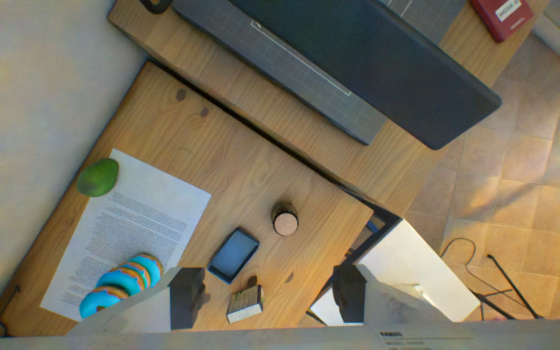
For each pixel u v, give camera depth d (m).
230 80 0.398
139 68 0.514
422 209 1.388
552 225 1.463
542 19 1.252
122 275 0.448
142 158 0.534
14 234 0.473
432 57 0.105
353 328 0.054
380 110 0.128
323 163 0.424
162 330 0.080
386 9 0.100
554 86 1.376
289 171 0.562
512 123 1.379
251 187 0.559
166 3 0.314
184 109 0.531
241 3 0.116
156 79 0.520
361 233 1.374
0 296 0.544
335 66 0.120
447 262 1.435
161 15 0.381
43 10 0.299
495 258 1.455
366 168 0.431
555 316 1.528
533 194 1.433
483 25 0.422
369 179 0.433
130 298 0.074
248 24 0.364
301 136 0.416
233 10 0.360
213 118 0.537
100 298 0.409
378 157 0.431
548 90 1.376
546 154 1.414
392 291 0.081
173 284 0.084
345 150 0.425
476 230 1.427
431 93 0.114
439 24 0.386
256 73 0.400
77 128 0.458
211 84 0.397
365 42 0.109
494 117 1.367
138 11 0.378
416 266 0.640
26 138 0.378
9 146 0.361
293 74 0.376
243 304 0.523
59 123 0.416
